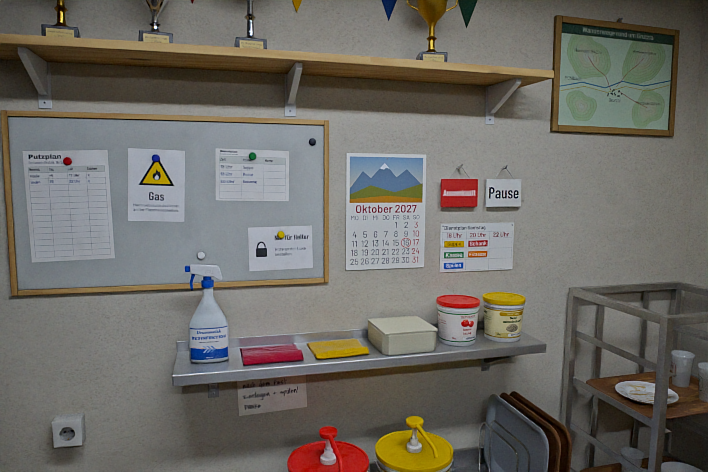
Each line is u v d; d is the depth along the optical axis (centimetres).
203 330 142.3
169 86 145.9
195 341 142.4
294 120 154.9
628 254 193.4
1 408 143.0
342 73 152.1
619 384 179.5
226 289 156.0
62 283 143.4
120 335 149.4
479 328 179.0
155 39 130.9
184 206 149.8
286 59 134.4
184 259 151.3
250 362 142.7
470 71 147.9
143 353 151.6
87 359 147.7
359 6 157.5
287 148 155.8
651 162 191.9
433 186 170.0
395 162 165.3
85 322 146.5
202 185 150.5
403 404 175.4
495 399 174.2
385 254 167.6
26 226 139.5
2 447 144.0
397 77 157.4
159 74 144.9
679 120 193.3
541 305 185.6
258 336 159.2
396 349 152.1
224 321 144.7
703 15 190.9
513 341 165.4
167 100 146.2
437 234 172.1
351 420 171.0
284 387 163.8
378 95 162.0
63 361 146.0
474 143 172.2
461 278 176.1
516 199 176.1
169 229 149.4
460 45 167.4
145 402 153.2
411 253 169.9
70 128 139.9
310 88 156.3
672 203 196.4
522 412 167.7
